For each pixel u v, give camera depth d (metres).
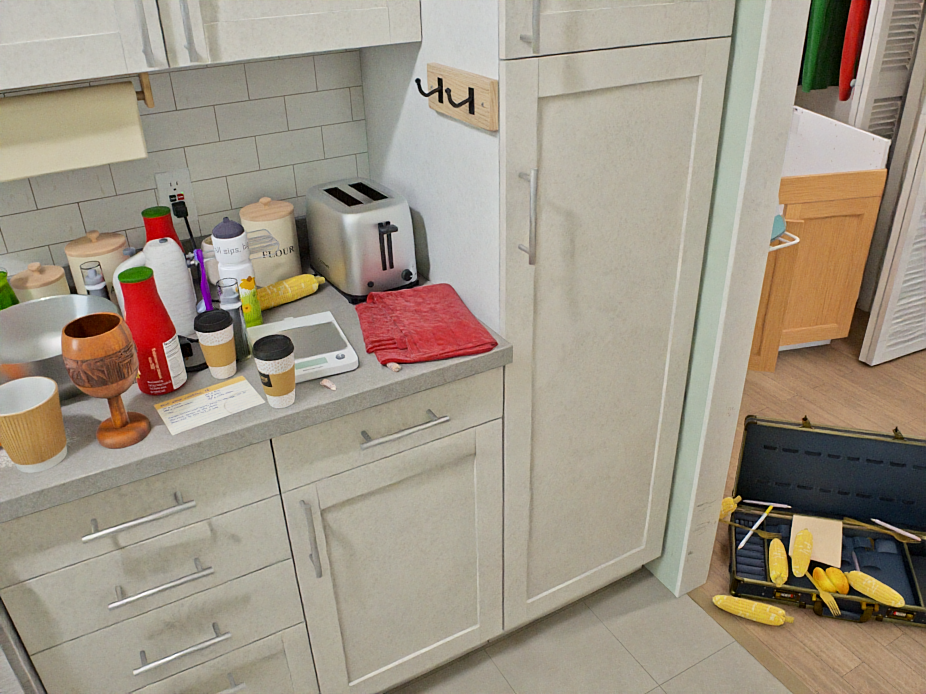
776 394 2.849
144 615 1.264
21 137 1.191
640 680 1.791
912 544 2.075
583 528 1.785
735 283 1.563
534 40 1.123
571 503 1.721
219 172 1.606
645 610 1.975
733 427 1.788
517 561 1.701
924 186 2.623
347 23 1.293
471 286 1.463
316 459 1.304
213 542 1.271
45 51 1.092
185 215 1.540
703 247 1.563
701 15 1.307
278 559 1.357
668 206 1.475
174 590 1.273
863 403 2.780
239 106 1.569
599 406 1.625
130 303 1.178
